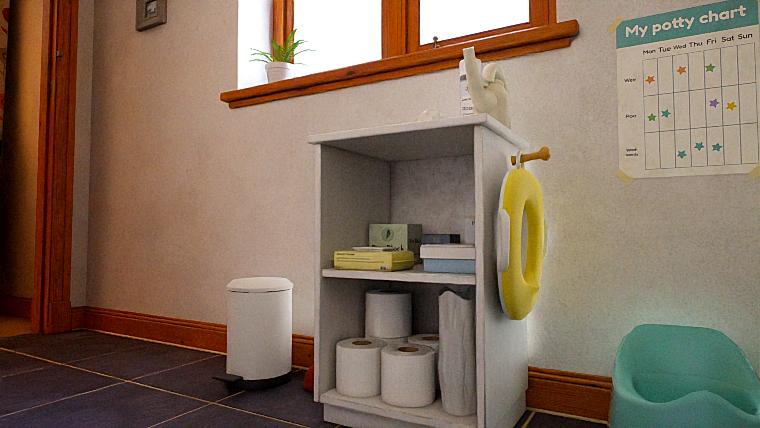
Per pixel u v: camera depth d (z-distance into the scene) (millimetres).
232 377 1229
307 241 1479
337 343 1052
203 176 1729
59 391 1237
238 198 1636
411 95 1318
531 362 1130
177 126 1813
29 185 2361
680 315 986
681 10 1005
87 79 2102
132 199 1936
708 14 981
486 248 862
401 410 925
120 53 2018
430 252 941
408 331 1128
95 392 1230
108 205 2018
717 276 957
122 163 1980
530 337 1134
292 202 1516
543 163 1135
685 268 985
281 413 1087
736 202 946
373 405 952
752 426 663
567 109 1112
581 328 1079
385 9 1589
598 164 1075
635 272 1030
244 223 1617
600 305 1061
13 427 1009
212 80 1725
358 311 1154
